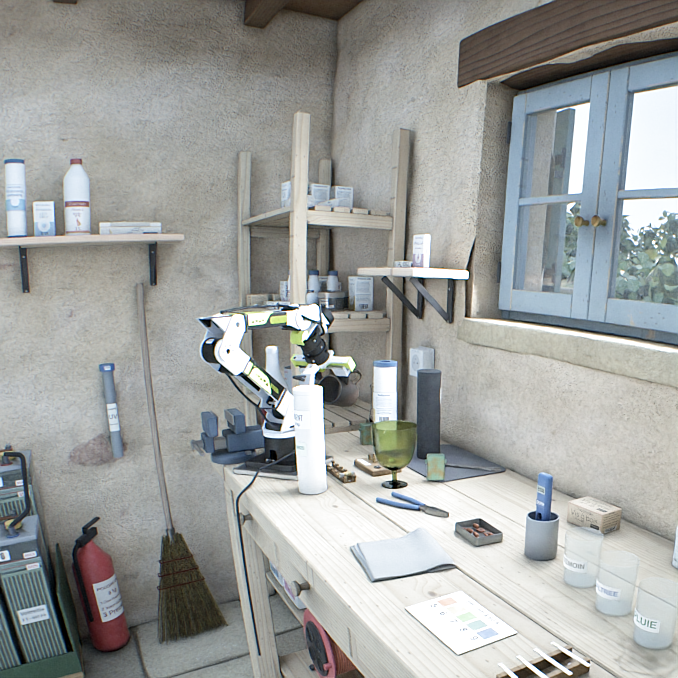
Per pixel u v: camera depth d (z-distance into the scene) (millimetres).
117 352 1871
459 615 892
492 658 803
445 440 1834
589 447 1393
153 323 1930
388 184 1847
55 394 1759
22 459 1562
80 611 2034
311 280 1995
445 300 1694
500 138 1523
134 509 2083
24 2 1233
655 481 1282
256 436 1496
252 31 1748
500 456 1639
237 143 1897
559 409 1452
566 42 1174
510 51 1300
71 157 1532
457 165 1571
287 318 1328
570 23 1154
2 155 1377
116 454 1916
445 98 1540
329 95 2047
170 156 1756
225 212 1966
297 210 1532
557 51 1201
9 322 1577
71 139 1511
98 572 1885
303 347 1438
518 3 1265
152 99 1633
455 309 1665
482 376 1640
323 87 2020
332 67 2012
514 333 1494
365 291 1917
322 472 1304
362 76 1873
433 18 1506
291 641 2254
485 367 1624
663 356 1177
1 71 1275
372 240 2000
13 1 1207
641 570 1103
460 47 1433
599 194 1328
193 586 2153
